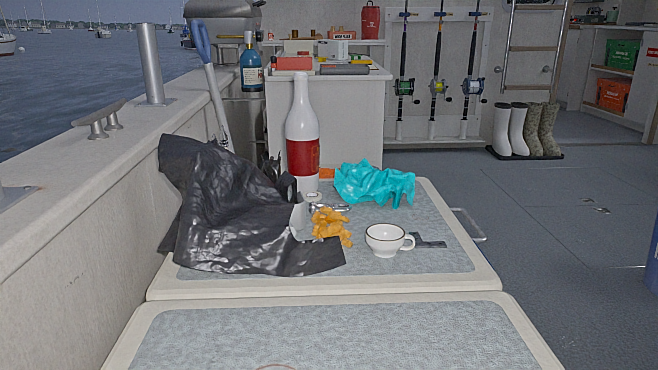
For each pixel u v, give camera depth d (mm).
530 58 3375
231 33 2021
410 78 3200
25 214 591
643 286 1771
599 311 1625
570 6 3237
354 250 813
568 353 1425
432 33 3279
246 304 666
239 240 745
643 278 1798
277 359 558
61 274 668
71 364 690
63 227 624
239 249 736
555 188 2761
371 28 3064
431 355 563
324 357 560
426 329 609
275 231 751
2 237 530
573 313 1615
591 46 4704
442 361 553
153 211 1056
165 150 842
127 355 567
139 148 905
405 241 844
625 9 4508
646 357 1407
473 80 3190
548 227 2261
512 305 660
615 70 4326
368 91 1774
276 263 740
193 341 589
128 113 1191
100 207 794
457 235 868
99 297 784
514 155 3359
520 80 3433
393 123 3497
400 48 3309
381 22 3237
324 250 735
